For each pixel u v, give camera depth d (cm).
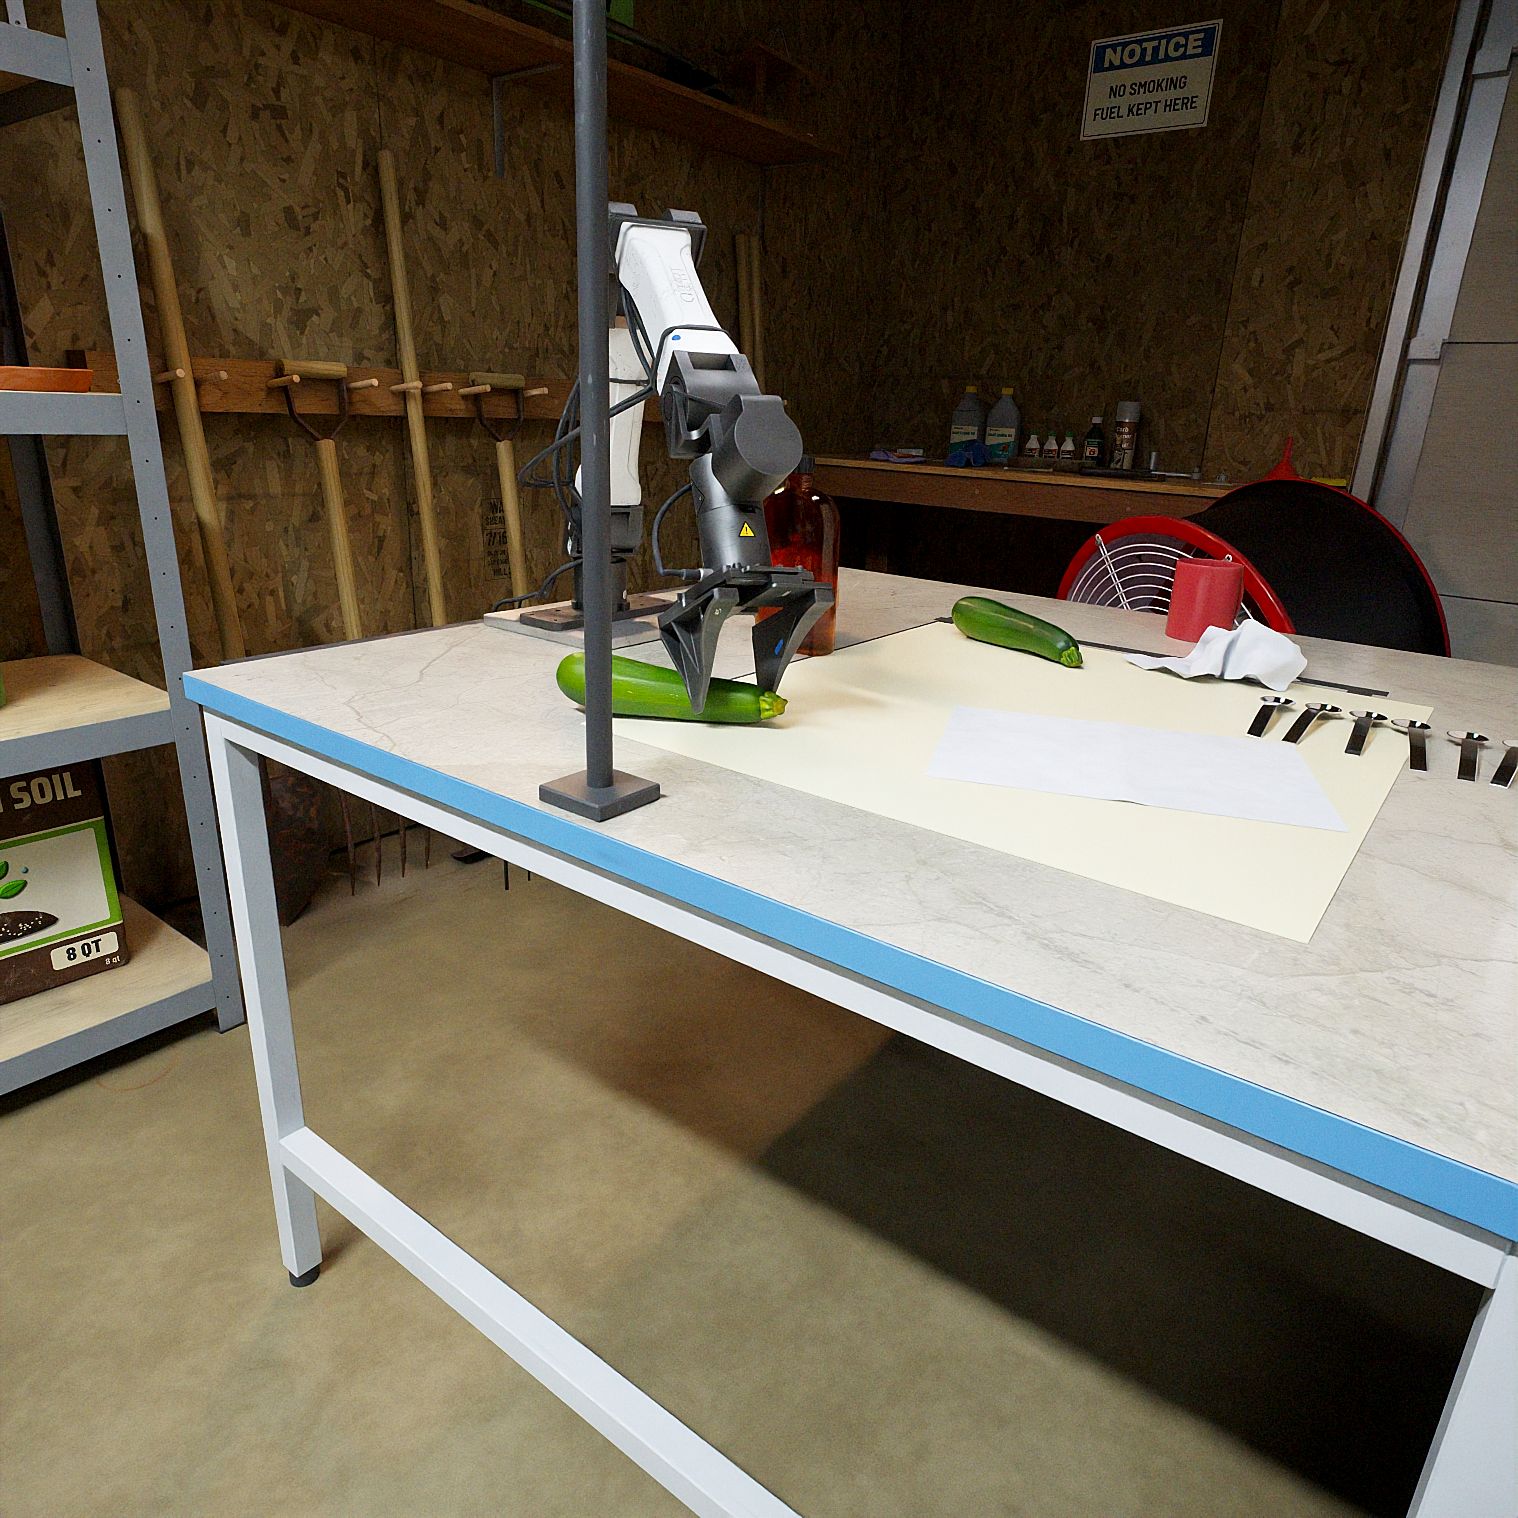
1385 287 264.4
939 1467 103.1
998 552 346.1
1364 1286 127.2
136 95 163.8
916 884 60.6
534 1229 130.2
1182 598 130.6
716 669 107.2
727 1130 149.5
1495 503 255.0
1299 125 267.4
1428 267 258.0
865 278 339.4
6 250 154.6
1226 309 287.6
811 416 333.4
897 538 357.1
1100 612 148.6
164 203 175.5
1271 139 271.9
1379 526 185.1
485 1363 112.0
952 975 51.8
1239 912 58.6
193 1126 145.5
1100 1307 122.5
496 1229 129.9
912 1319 119.8
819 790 74.4
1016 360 327.1
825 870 61.9
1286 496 196.8
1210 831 70.1
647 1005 179.4
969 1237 132.1
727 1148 145.9
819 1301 121.6
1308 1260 130.8
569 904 213.7
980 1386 111.9
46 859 153.3
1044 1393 111.4
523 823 70.4
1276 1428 108.7
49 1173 135.7
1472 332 249.8
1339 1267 130.0
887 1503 99.5
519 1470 101.0
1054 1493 101.1
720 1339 116.1
